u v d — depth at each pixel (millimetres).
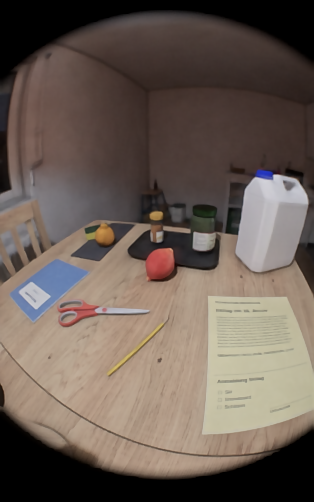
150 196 2943
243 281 417
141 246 575
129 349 260
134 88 1758
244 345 256
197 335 287
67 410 135
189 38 672
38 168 931
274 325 284
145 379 210
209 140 2303
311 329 249
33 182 880
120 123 1755
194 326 306
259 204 380
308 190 1685
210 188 2667
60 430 96
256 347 247
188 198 2857
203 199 2788
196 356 248
